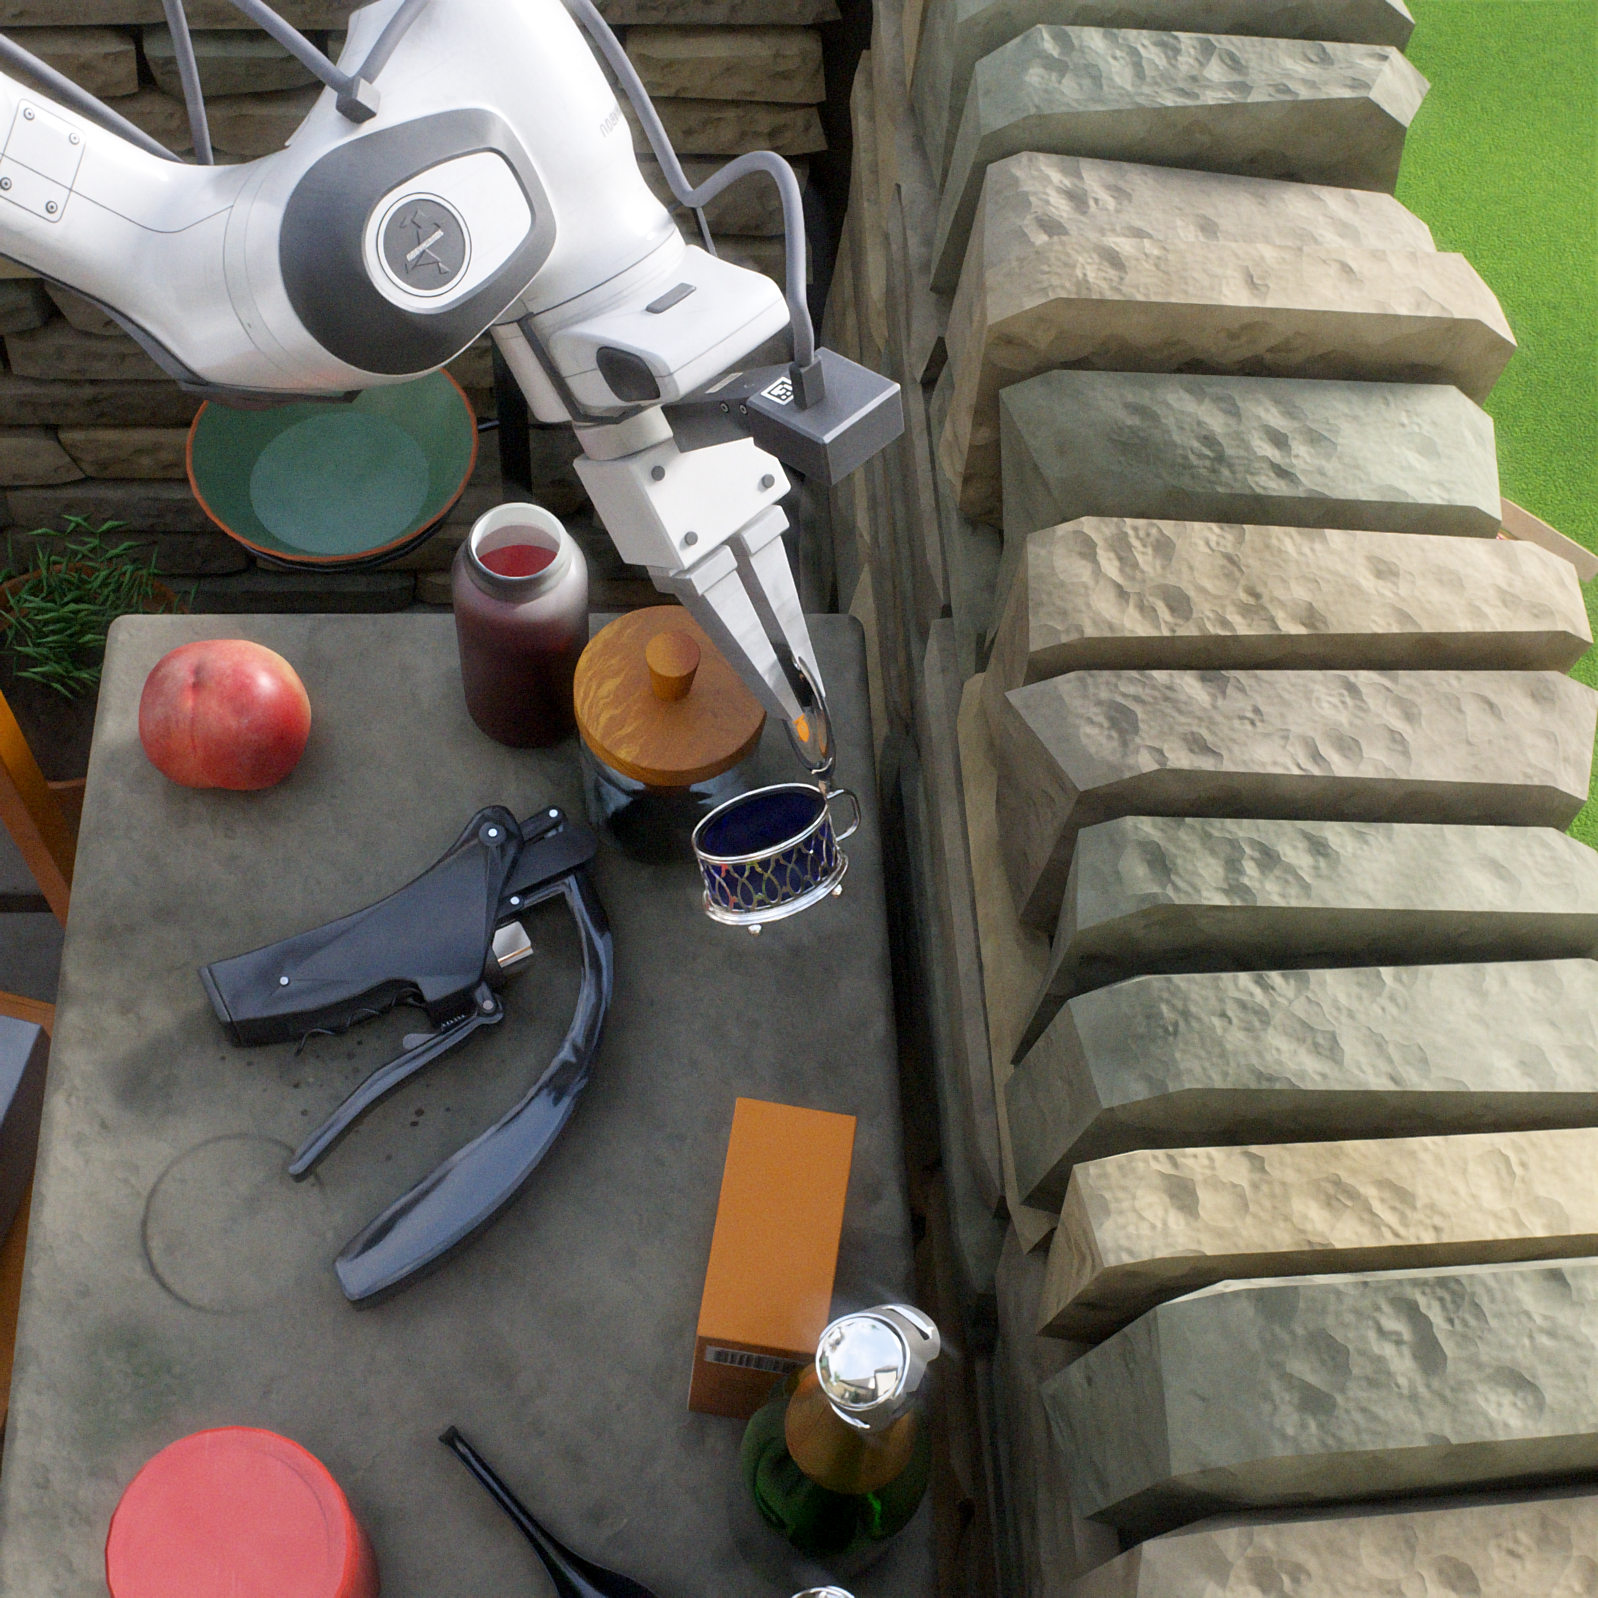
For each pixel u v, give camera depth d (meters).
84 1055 1.023
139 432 1.844
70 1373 0.941
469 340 0.734
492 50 0.723
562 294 0.765
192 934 1.062
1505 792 0.842
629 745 1.010
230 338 0.743
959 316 1.074
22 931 1.893
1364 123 1.025
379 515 1.425
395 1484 0.929
